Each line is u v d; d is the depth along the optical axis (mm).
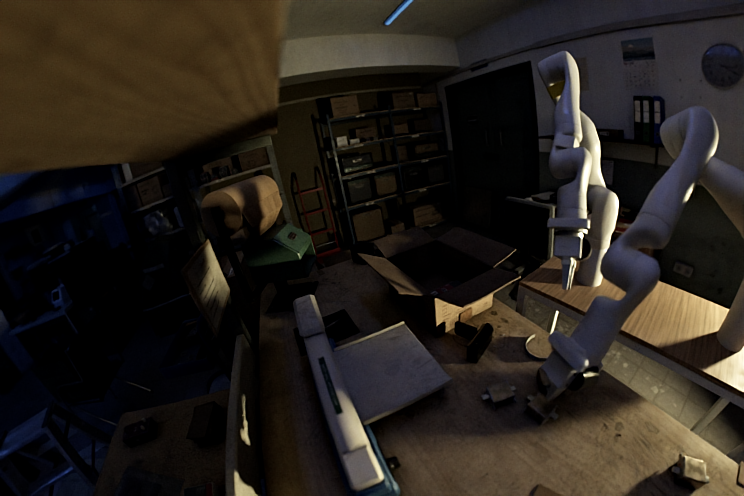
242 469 333
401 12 1868
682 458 167
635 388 936
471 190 3569
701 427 362
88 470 501
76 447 867
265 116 354
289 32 1884
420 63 2606
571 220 425
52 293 1624
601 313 314
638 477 202
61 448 439
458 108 3269
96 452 899
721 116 612
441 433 436
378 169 3365
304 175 3502
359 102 3442
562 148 502
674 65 775
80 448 874
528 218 1654
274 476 382
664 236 250
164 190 2360
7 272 2434
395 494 310
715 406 330
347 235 4030
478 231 3516
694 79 688
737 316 243
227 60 130
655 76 943
